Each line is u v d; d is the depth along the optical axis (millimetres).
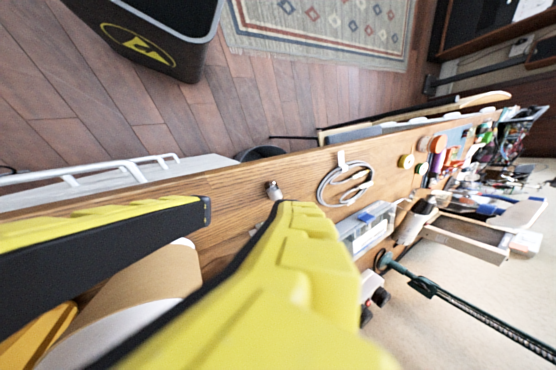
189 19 488
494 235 406
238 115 783
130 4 474
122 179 229
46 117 496
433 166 369
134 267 91
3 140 471
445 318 370
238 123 796
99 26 384
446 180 521
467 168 561
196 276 98
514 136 634
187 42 350
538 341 247
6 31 421
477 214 460
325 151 192
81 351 51
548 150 1244
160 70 570
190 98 666
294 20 771
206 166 234
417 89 1547
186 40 345
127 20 335
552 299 375
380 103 1324
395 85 1349
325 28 864
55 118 506
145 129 624
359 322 311
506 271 454
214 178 134
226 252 165
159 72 593
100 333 56
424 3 1208
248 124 823
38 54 455
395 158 289
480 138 549
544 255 483
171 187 120
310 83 930
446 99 270
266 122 869
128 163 162
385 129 847
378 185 289
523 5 985
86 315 64
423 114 285
